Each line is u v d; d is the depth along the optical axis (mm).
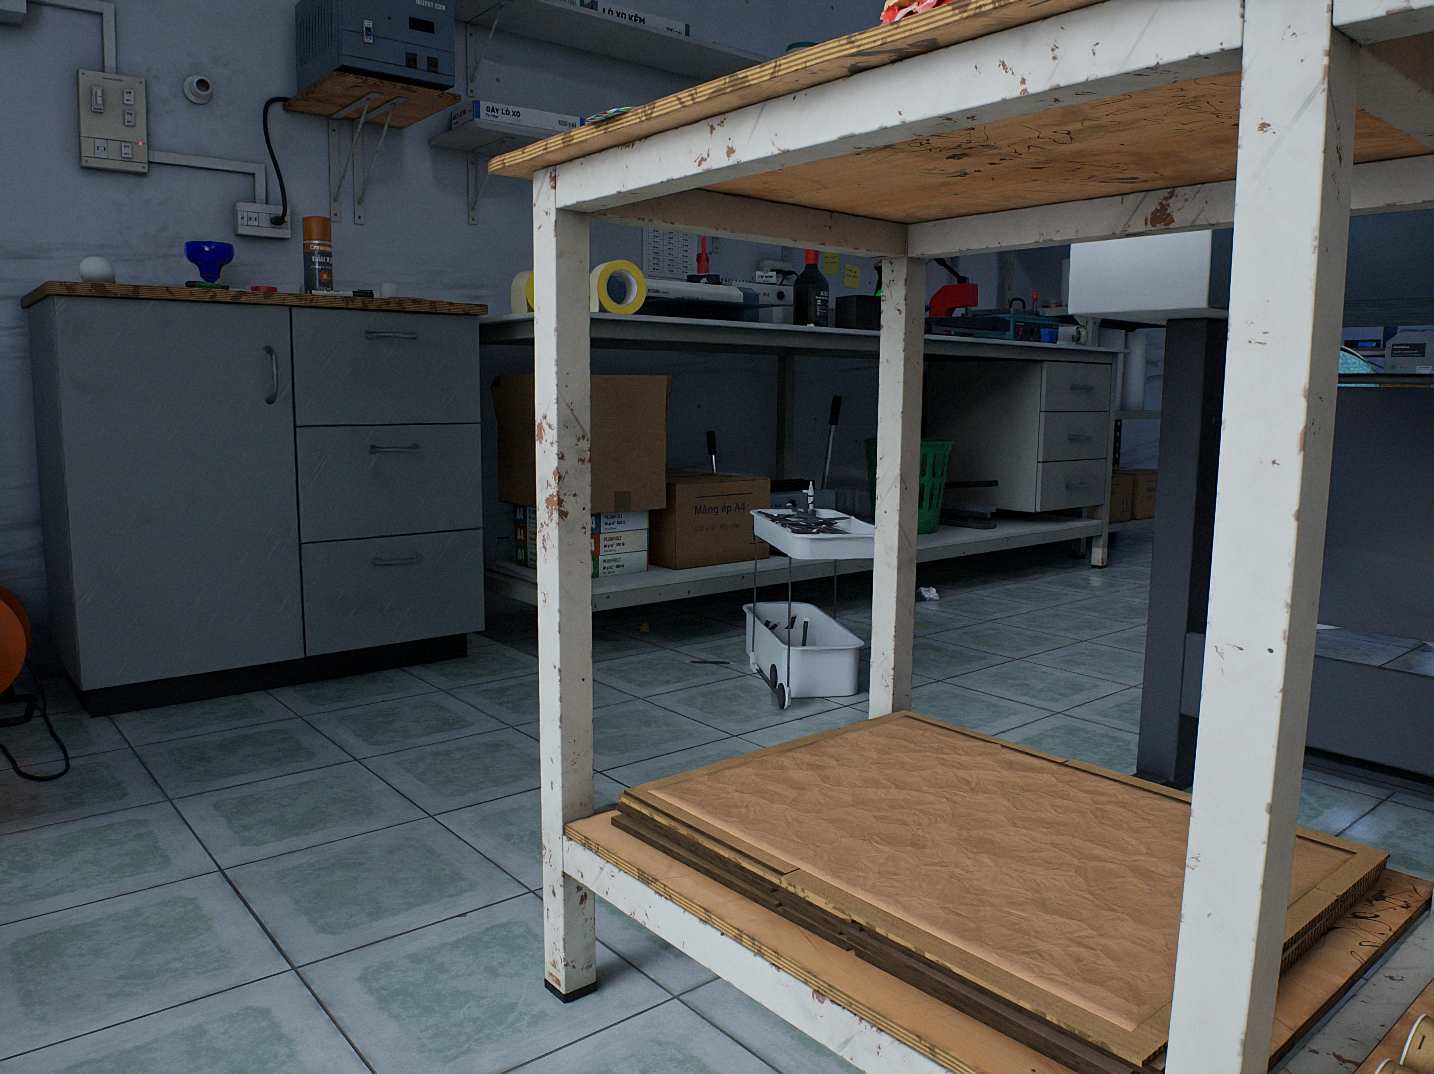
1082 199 1087
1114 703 2134
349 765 1743
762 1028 1029
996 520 3734
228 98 2319
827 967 779
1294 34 461
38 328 1977
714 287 2713
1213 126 778
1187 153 868
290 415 2083
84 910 1232
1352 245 1115
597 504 2446
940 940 756
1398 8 428
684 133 804
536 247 986
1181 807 1001
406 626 2297
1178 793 1038
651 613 2972
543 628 1032
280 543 2099
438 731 1925
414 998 1071
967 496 3714
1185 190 1000
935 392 3786
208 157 2295
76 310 1818
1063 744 1882
